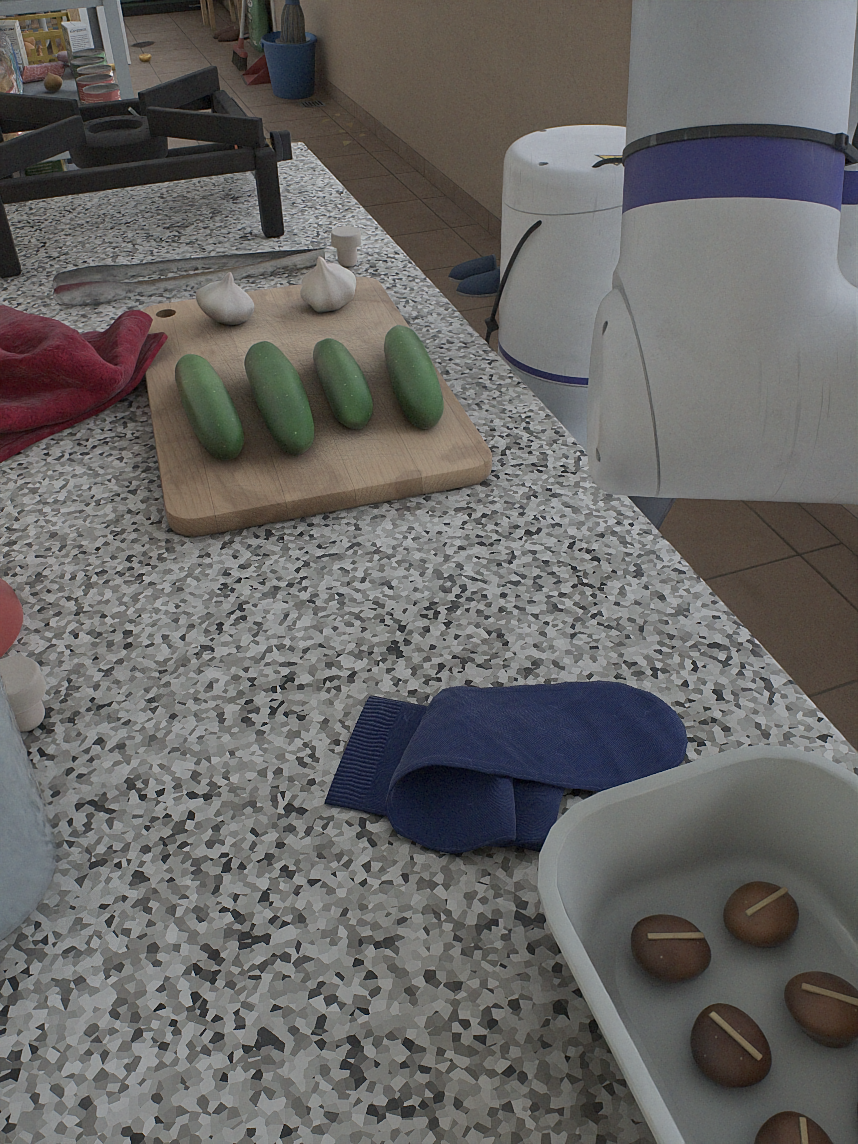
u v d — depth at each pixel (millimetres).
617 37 2334
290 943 395
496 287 2949
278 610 556
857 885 385
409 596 564
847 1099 339
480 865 423
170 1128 339
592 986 323
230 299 793
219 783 460
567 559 588
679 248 410
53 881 419
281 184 1155
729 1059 336
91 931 400
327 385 687
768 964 380
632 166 430
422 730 459
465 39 3190
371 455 653
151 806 450
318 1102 346
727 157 395
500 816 425
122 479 664
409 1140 336
